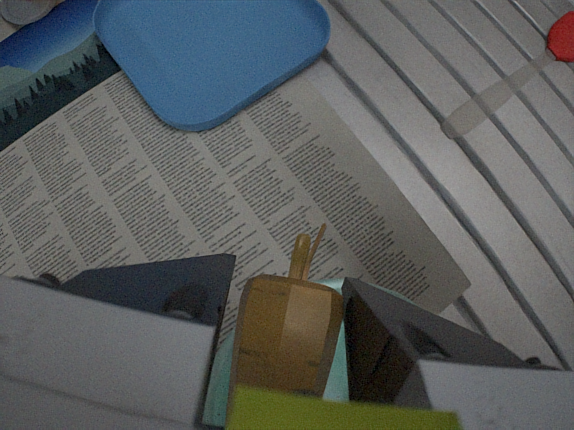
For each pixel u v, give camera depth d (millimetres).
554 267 317
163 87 334
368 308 104
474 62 359
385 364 86
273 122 331
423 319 101
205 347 62
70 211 304
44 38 346
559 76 363
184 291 88
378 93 343
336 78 345
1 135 319
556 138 347
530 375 70
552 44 362
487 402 62
